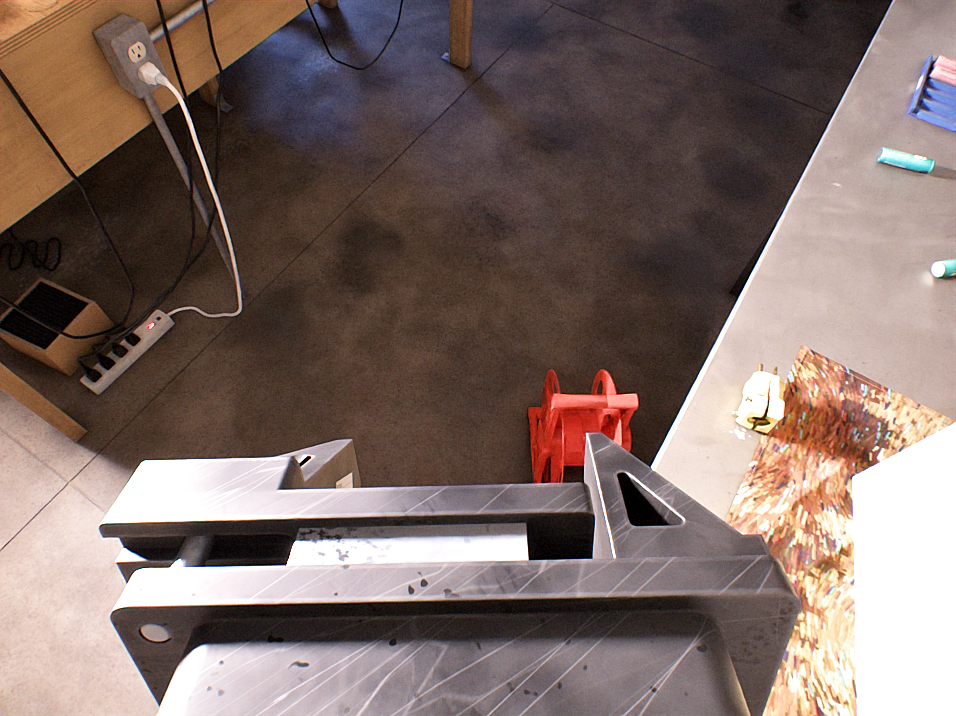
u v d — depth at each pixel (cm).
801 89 230.7
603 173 205.3
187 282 177.5
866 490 58.0
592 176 204.4
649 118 219.5
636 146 212.2
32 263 178.7
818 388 65.6
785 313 70.4
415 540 10.8
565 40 239.7
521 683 8.7
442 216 193.4
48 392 159.1
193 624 9.9
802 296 71.7
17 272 177.0
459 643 9.3
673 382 167.6
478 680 8.8
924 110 88.3
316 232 188.3
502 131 213.3
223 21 126.7
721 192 203.1
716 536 13.4
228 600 9.6
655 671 8.8
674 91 227.3
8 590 135.7
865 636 52.4
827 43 245.4
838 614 54.5
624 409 129.3
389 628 9.5
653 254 189.2
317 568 10.1
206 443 154.1
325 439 155.8
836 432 63.2
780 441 62.5
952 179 82.2
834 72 236.5
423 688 8.7
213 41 123.4
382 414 159.7
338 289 178.4
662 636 9.2
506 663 9.0
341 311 174.7
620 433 125.0
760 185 205.4
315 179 199.0
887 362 67.7
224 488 11.7
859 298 71.9
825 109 225.7
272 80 221.8
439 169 203.3
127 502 11.5
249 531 11.2
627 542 13.4
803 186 80.5
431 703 8.6
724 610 9.6
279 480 11.8
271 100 216.6
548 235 191.3
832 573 56.3
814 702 51.1
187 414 157.7
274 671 9.0
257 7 132.3
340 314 174.2
